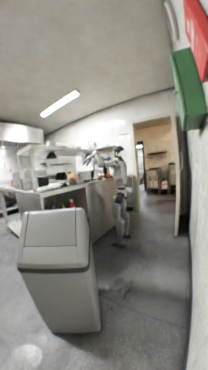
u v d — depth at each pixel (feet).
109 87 6.588
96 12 2.295
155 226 6.371
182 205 7.165
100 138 9.990
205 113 1.626
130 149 8.700
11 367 0.874
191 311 1.668
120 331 1.732
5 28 2.158
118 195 4.752
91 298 1.623
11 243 5.244
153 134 14.595
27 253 1.553
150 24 2.673
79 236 1.758
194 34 0.824
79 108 8.970
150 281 2.989
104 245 5.156
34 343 1.396
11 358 1.020
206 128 1.834
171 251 4.151
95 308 1.683
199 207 2.890
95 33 3.060
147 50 3.848
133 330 1.722
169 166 12.451
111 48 3.786
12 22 2.056
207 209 2.022
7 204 10.875
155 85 6.374
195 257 2.652
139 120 7.989
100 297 2.642
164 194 13.192
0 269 3.410
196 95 1.615
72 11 2.183
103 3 2.025
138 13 2.321
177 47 2.625
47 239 1.704
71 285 1.556
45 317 1.588
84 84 6.096
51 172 14.451
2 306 2.073
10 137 8.584
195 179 3.712
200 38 0.732
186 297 2.227
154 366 1.008
